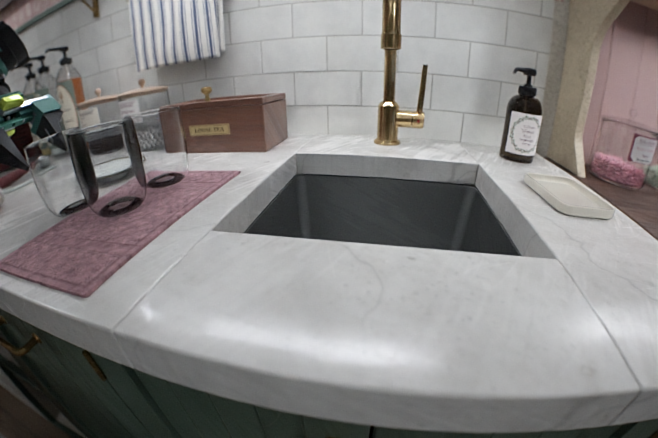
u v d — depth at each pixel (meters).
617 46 0.430
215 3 0.518
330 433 0.238
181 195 0.347
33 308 0.182
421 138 0.637
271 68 0.616
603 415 0.124
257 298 0.192
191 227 0.281
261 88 0.642
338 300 0.191
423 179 0.505
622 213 0.310
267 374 0.144
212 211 0.312
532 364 0.138
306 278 0.211
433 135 0.629
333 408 0.149
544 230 0.269
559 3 0.437
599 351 0.138
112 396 0.325
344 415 0.152
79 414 0.499
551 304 0.177
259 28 0.574
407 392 0.133
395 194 0.526
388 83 0.522
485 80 0.548
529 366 0.138
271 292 0.198
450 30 0.514
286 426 0.264
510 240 0.333
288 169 0.495
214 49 0.550
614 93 0.479
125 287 0.199
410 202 0.527
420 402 0.134
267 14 0.556
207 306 0.185
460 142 0.619
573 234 0.261
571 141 0.494
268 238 0.260
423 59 0.554
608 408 0.120
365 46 0.562
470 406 0.131
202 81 0.652
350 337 0.164
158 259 0.232
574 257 0.225
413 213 0.535
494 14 0.477
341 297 0.193
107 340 0.168
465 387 0.132
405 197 0.525
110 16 0.586
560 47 0.482
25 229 0.288
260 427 0.278
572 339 0.149
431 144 0.588
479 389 0.130
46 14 0.580
